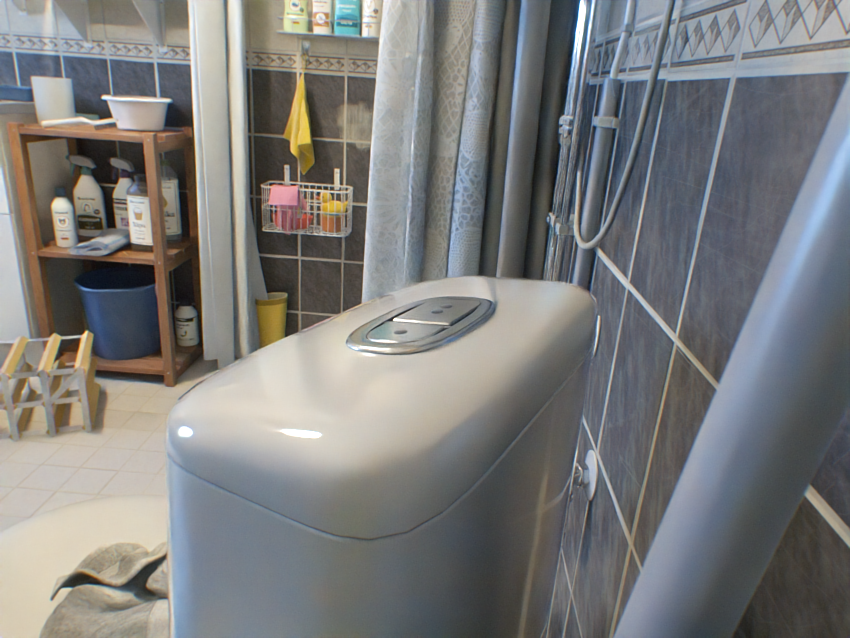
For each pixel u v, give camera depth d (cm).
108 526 78.0
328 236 217.9
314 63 198.9
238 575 27.7
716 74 47.3
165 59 200.9
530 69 108.8
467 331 36.3
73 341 223.9
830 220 11.2
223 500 27.0
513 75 113.1
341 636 26.0
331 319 42.0
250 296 216.4
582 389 45.0
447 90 116.4
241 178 195.7
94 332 205.8
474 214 119.0
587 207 78.8
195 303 225.7
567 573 82.9
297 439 25.6
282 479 25.1
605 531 66.6
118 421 184.5
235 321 215.1
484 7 107.9
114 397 197.8
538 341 36.1
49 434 174.0
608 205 76.3
